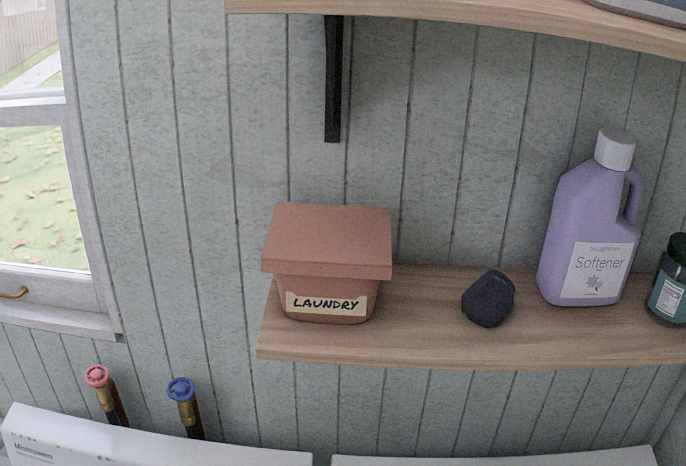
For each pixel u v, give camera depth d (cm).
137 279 90.4
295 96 73.5
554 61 68.9
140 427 111.6
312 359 69.8
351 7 44.4
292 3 44.4
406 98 73.0
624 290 80.8
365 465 94.5
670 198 77.9
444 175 78.3
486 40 68.3
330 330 72.7
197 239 85.7
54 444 91.0
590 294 75.5
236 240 85.4
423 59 70.1
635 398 101.3
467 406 102.2
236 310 92.5
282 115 74.9
